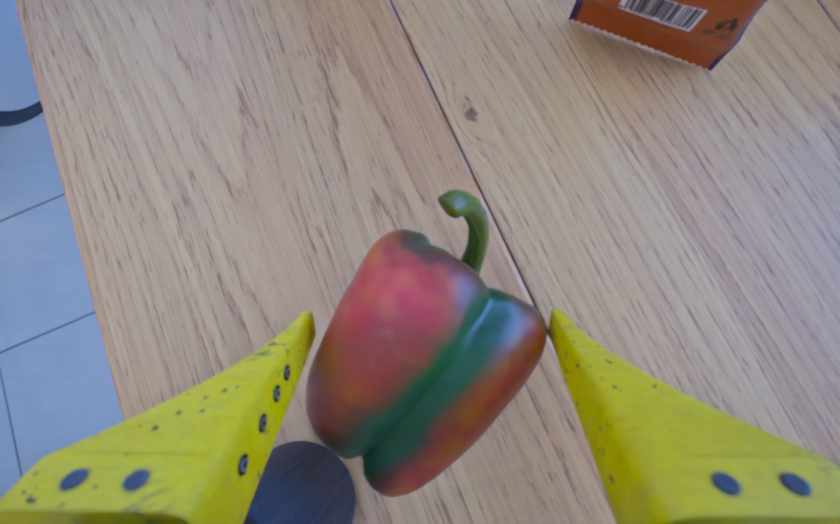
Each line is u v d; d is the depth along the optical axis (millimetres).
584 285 190
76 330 990
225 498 86
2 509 74
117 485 78
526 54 213
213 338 198
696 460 79
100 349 977
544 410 182
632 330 186
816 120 197
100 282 207
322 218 205
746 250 188
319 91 217
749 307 184
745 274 186
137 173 216
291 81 219
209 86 222
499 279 193
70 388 966
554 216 197
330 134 212
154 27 231
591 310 188
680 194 195
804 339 180
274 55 222
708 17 166
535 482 177
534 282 192
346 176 208
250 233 206
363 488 182
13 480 938
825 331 180
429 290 120
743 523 70
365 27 222
